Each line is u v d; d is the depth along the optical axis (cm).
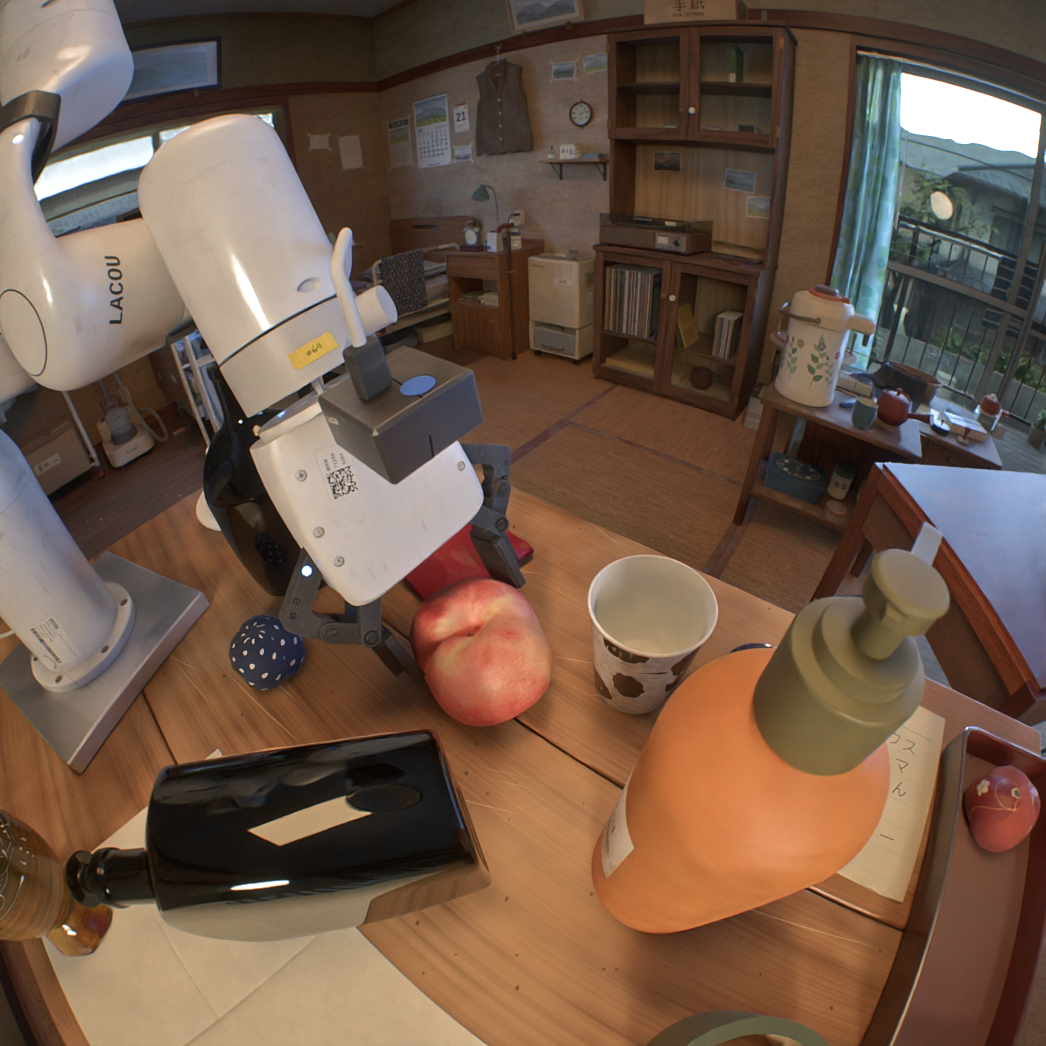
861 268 161.1
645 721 28.9
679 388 212.9
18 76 8.7
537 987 16.7
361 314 19.1
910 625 6.8
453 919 19.7
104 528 161.1
